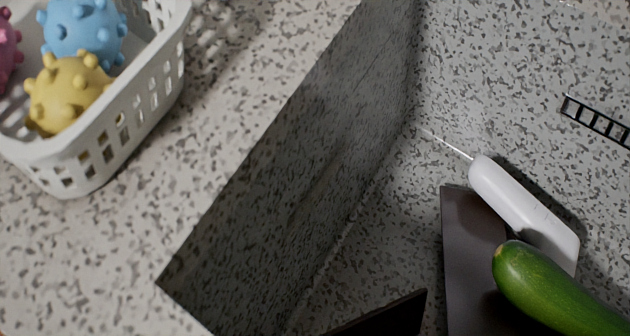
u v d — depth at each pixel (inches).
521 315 22.70
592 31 19.57
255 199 16.64
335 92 19.02
